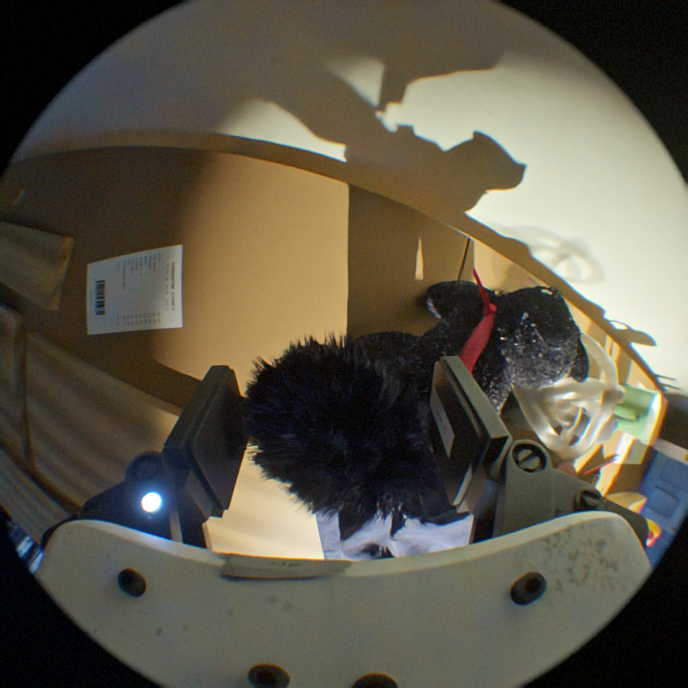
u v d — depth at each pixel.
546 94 0.071
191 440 0.060
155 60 0.087
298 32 0.080
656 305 0.176
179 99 0.148
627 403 0.266
